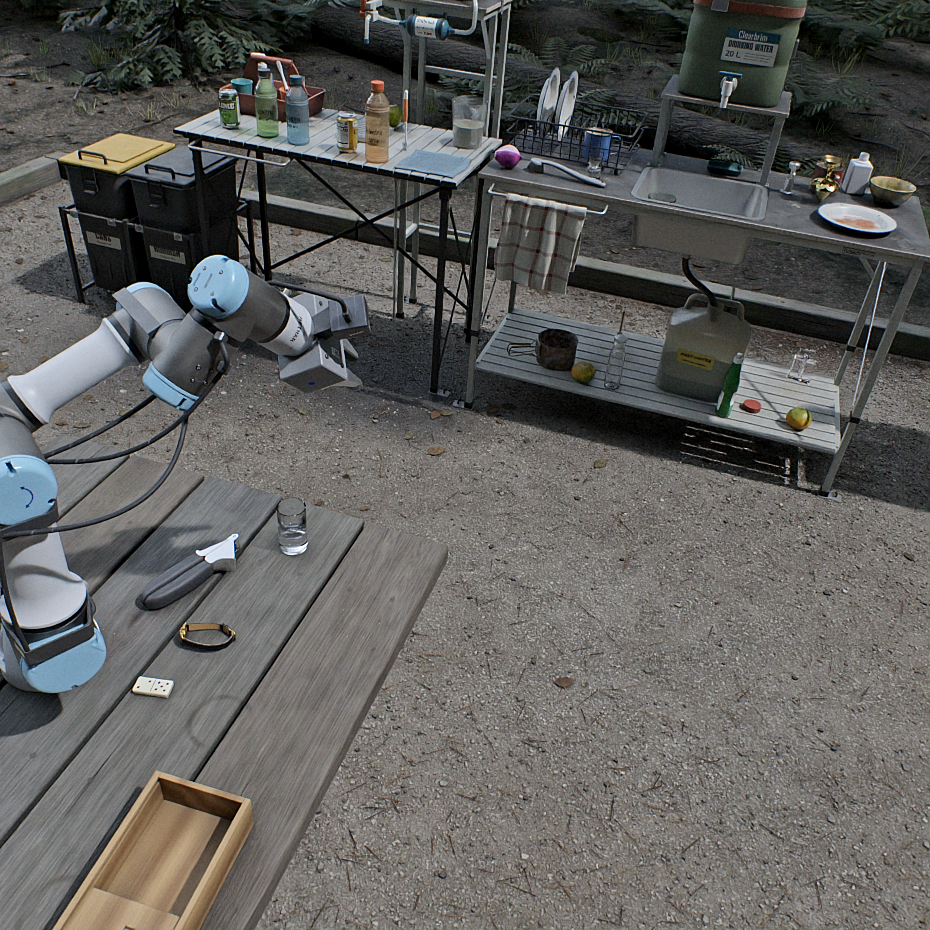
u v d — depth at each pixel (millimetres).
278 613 1281
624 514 2699
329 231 4239
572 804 1896
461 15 2750
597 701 2123
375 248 4166
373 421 2999
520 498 2729
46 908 925
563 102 2680
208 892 921
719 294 3792
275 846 998
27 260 3789
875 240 2402
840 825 1904
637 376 3042
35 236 3982
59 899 934
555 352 2984
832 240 2395
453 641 2241
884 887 1798
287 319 950
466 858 1780
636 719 2089
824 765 2025
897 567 2602
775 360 3574
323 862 1751
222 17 6151
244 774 1068
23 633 959
